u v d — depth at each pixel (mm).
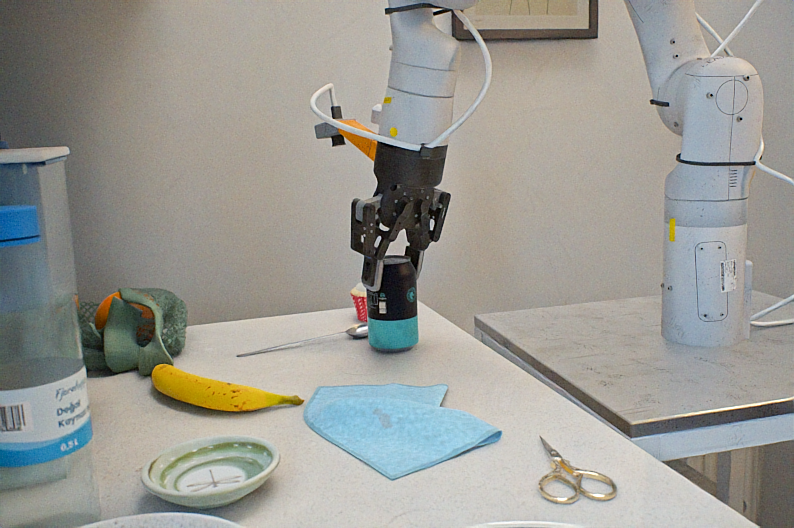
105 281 1299
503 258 1517
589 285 1587
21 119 1219
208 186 1323
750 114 832
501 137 1471
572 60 1488
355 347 873
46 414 447
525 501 509
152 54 1260
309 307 1414
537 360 864
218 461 567
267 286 1384
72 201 1262
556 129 1503
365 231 774
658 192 1599
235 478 541
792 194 1704
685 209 864
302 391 736
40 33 1206
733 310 874
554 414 654
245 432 643
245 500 526
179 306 861
